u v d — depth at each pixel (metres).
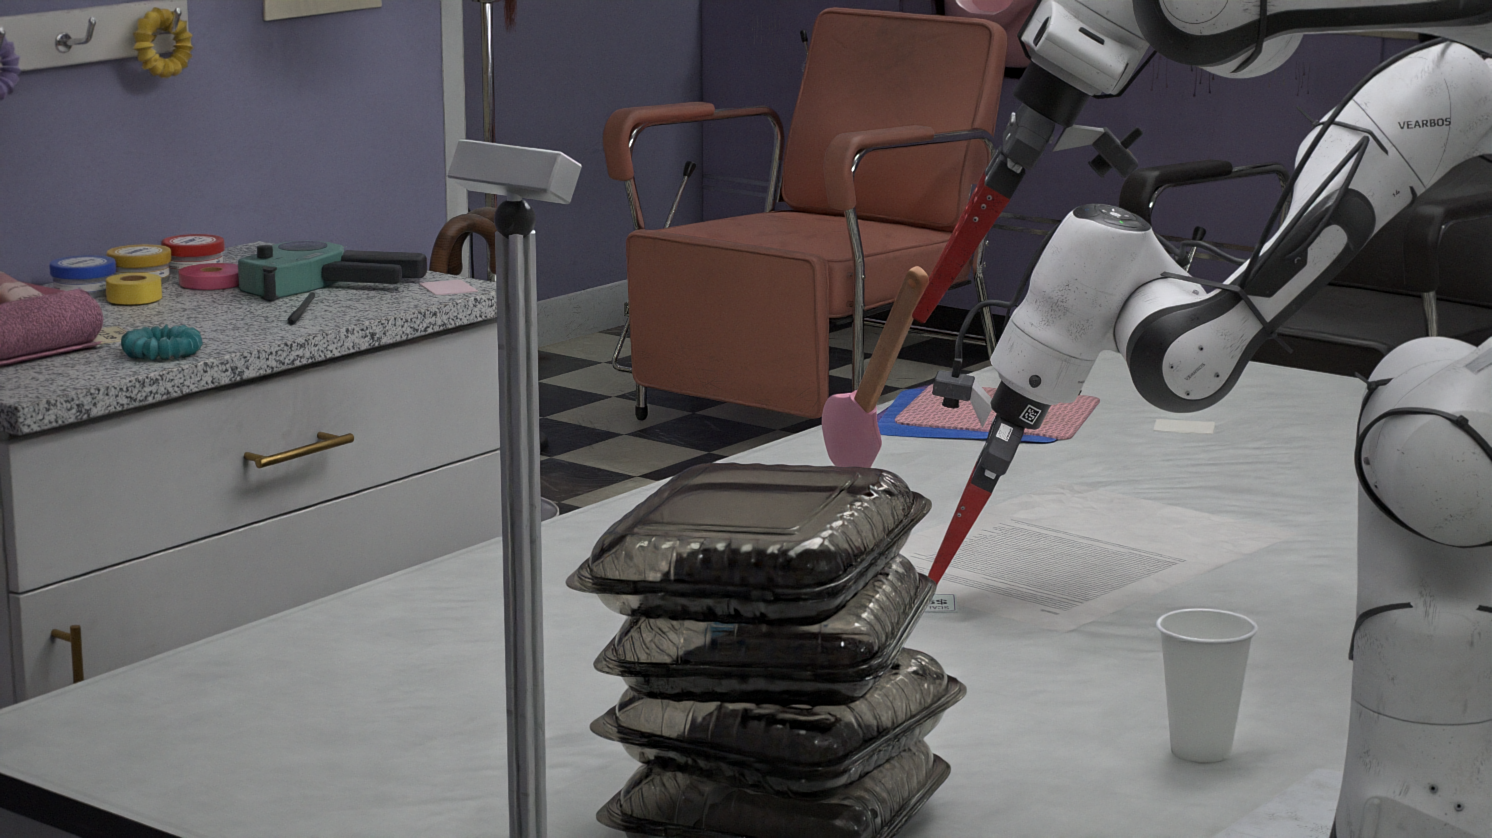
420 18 3.810
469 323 3.304
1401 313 5.161
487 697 2.431
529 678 1.918
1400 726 1.947
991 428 2.634
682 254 5.825
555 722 2.372
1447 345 1.969
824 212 6.273
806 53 6.373
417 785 2.236
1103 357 3.663
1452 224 4.875
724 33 7.081
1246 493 3.045
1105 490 3.056
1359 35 6.010
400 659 2.526
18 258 3.343
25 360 2.979
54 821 2.232
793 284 5.670
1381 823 1.957
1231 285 2.469
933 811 2.184
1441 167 2.509
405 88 3.808
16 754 2.301
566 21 6.721
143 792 2.222
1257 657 2.530
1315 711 2.397
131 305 3.255
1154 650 2.549
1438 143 2.490
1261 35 1.927
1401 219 5.467
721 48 7.097
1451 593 1.929
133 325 3.153
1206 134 6.279
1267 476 3.110
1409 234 4.802
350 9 3.697
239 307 3.244
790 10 6.937
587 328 6.938
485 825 2.157
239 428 3.068
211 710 2.400
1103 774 2.258
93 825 2.201
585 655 2.536
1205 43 1.936
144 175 3.474
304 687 2.455
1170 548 2.849
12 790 2.258
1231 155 6.250
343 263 3.337
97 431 2.911
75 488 2.900
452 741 2.329
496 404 3.392
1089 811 2.184
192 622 3.058
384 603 2.680
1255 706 2.408
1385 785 1.956
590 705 2.412
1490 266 5.333
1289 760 2.287
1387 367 1.976
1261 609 2.662
